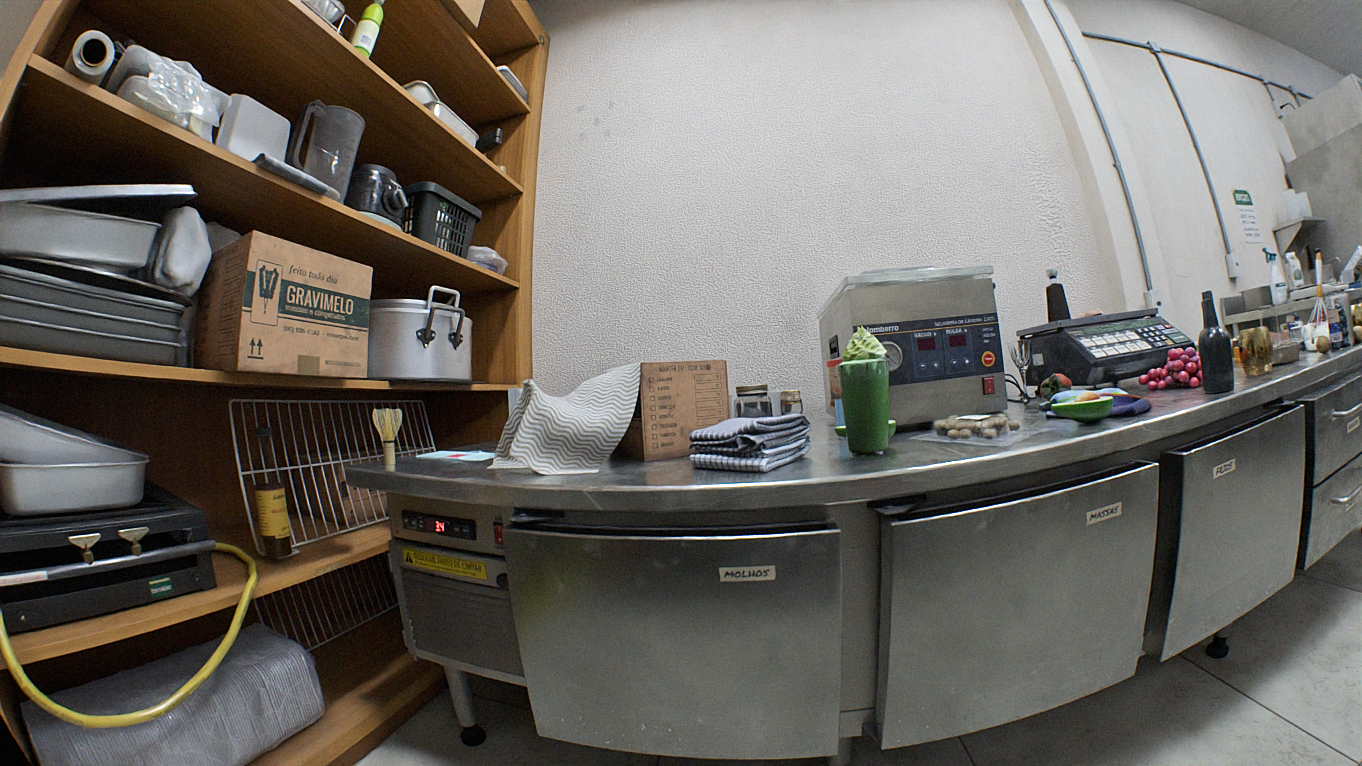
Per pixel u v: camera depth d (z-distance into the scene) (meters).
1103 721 0.458
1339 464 0.297
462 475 0.640
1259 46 1.262
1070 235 1.385
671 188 1.639
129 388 0.462
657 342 1.556
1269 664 0.291
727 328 1.528
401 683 0.704
